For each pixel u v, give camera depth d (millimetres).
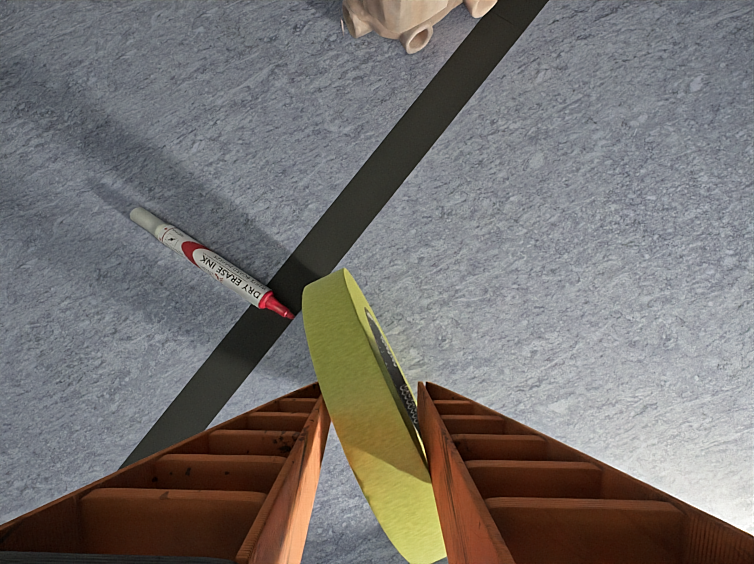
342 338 98
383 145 223
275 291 219
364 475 85
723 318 195
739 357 193
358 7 202
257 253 223
